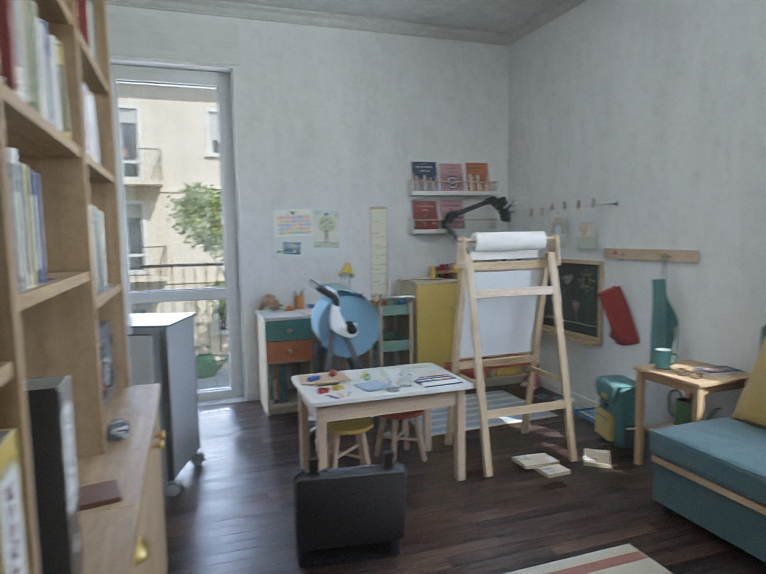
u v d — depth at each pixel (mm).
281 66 4353
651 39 3478
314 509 2102
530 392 3560
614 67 3784
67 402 865
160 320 2905
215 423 3956
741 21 2921
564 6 4199
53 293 991
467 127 4906
